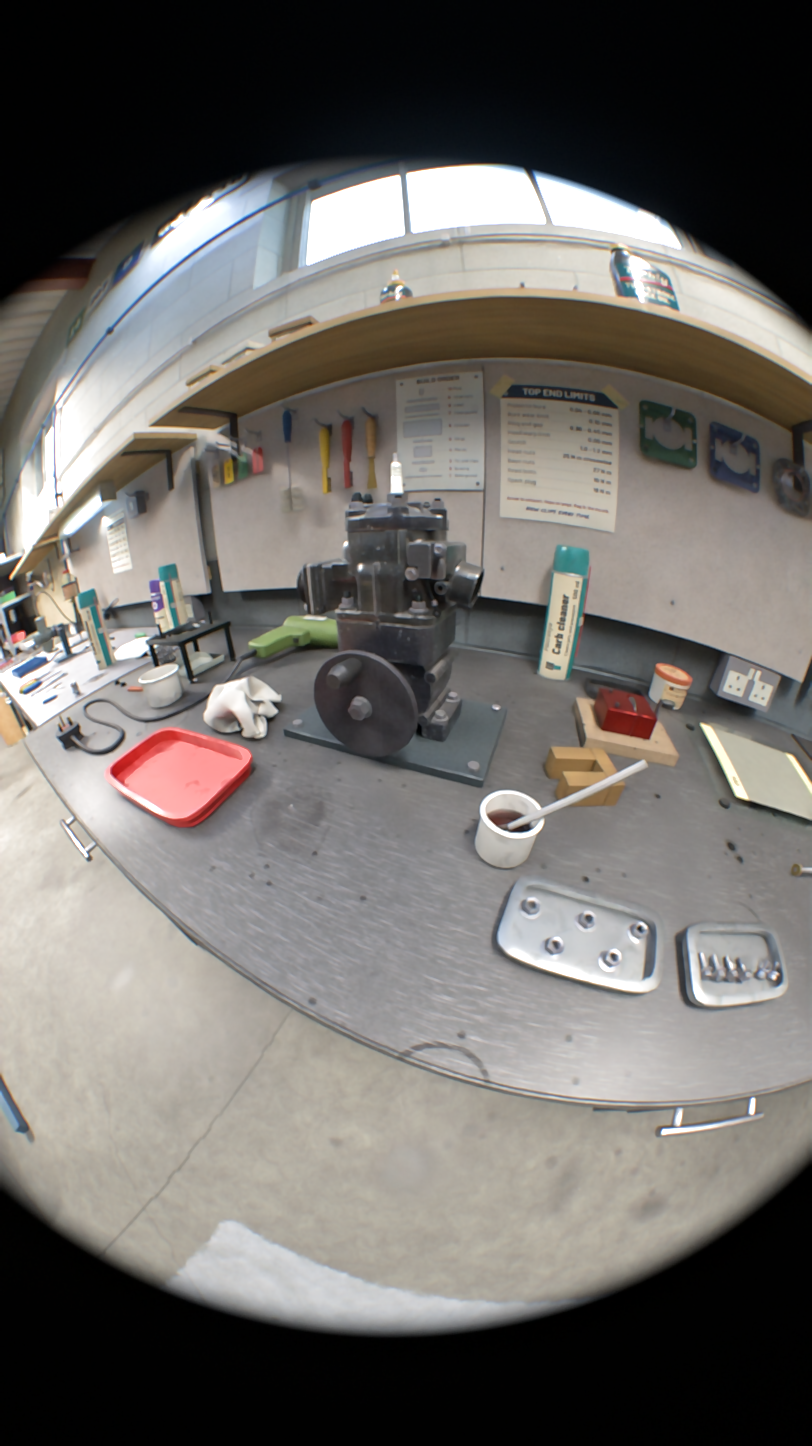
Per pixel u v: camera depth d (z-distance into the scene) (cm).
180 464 68.5
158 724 48.0
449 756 37.6
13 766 184.7
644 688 56.2
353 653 31.1
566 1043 14.4
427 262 21.1
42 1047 45.8
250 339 42.3
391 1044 15.7
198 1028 73.2
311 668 63.4
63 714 54.5
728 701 50.4
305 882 25.9
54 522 83.7
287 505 66.4
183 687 59.8
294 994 18.3
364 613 33.1
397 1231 24.2
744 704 45.5
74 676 76.3
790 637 34.3
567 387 32.4
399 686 31.0
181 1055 64.2
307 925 22.8
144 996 77.8
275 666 65.4
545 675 58.1
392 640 33.5
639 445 33.3
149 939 96.5
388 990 18.8
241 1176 35.1
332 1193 34.9
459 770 35.5
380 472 55.2
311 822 31.5
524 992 17.9
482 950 20.8
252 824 31.1
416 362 39.3
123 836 28.8
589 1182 28.2
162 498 77.6
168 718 49.5
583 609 54.8
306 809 32.9
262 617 92.2
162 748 41.6
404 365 40.7
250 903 24.0
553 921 21.7
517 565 55.9
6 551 194.4
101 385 56.2
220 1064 64.8
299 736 42.7
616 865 25.5
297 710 49.7
